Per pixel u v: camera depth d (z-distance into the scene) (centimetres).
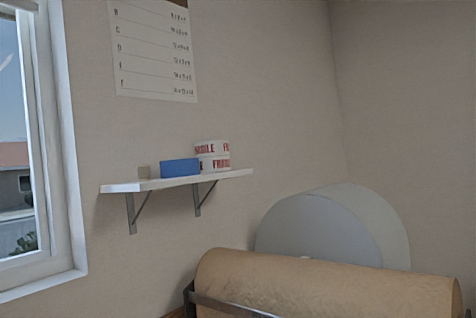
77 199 76.4
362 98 194.5
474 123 158.4
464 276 165.4
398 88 180.6
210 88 112.9
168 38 99.6
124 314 81.1
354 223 92.4
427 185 174.2
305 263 71.5
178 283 95.1
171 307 92.4
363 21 190.8
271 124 140.9
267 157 136.4
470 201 161.6
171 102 98.9
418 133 175.4
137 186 67.3
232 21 125.8
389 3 180.5
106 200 80.1
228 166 94.9
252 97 131.7
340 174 195.2
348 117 201.1
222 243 111.0
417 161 176.7
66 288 71.1
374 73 188.8
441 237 171.3
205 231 105.3
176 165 81.9
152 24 95.2
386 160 187.6
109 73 83.6
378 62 186.8
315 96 177.5
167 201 94.6
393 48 180.8
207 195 99.5
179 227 97.2
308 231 102.6
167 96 97.5
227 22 123.3
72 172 77.4
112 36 84.7
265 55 142.0
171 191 96.0
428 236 175.4
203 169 92.4
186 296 85.9
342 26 199.5
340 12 199.7
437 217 171.9
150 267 88.2
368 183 195.5
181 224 97.9
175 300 93.7
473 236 161.7
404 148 180.7
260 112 135.2
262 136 134.8
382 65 185.4
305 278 67.1
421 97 173.2
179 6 104.2
